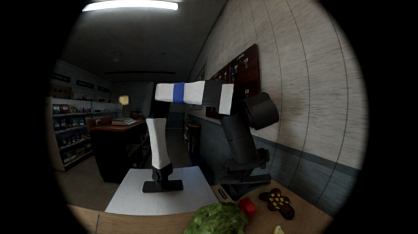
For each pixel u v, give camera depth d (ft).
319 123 0.628
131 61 7.137
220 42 3.184
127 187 0.887
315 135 0.666
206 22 3.664
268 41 1.192
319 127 0.626
